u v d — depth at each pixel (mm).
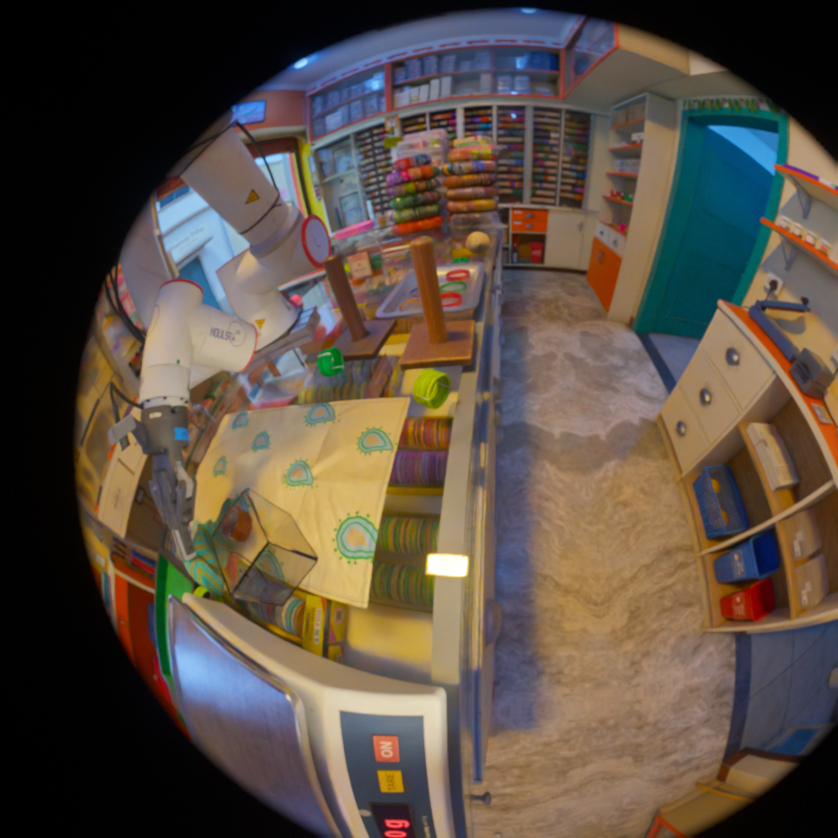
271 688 68
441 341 373
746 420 801
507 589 1025
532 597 1004
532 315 2236
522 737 627
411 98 838
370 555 219
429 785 69
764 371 638
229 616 120
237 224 139
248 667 68
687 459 1183
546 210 2244
